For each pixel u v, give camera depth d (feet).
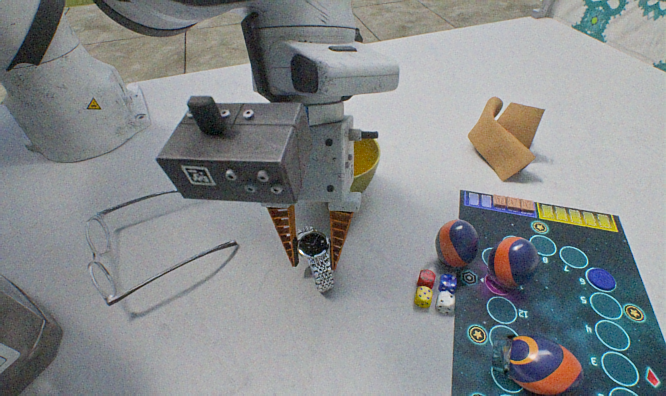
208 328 1.099
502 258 1.061
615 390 0.944
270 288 1.192
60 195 1.535
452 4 11.634
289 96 0.881
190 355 1.043
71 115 1.582
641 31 2.229
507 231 1.328
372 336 1.069
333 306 1.140
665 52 2.133
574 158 1.620
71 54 1.503
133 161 1.687
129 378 1.002
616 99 1.960
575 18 2.627
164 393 0.973
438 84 2.127
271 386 0.978
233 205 1.467
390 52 2.456
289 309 1.137
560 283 1.171
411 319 1.103
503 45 2.488
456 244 1.090
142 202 1.493
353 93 0.734
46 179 1.611
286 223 1.127
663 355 1.004
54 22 1.388
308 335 1.076
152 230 1.383
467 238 1.084
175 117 1.947
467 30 2.692
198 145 0.546
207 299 1.169
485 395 0.944
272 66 0.813
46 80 1.461
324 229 1.365
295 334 1.079
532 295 1.143
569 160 1.611
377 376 0.990
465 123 1.836
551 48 2.434
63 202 1.504
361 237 1.333
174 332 1.093
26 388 0.990
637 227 1.333
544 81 2.120
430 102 1.988
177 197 1.508
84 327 1.112
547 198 1.449
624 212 1.386
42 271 1.262
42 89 1.474
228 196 0.586
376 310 1.127
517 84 2.103
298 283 1.202
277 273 1.232
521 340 0.917
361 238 1.330
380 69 0.746
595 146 1.677
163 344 1.068
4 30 1.302
